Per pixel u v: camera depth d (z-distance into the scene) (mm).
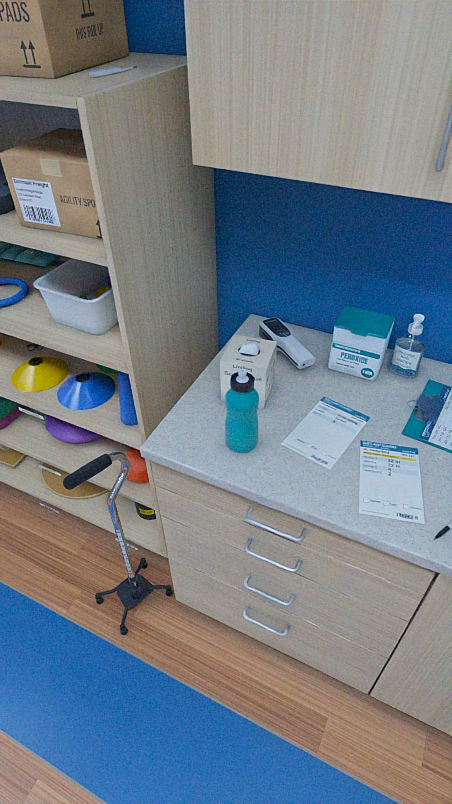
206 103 868
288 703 1525
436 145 753
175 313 1322
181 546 1388
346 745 1443
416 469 1054
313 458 1080
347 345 1236
